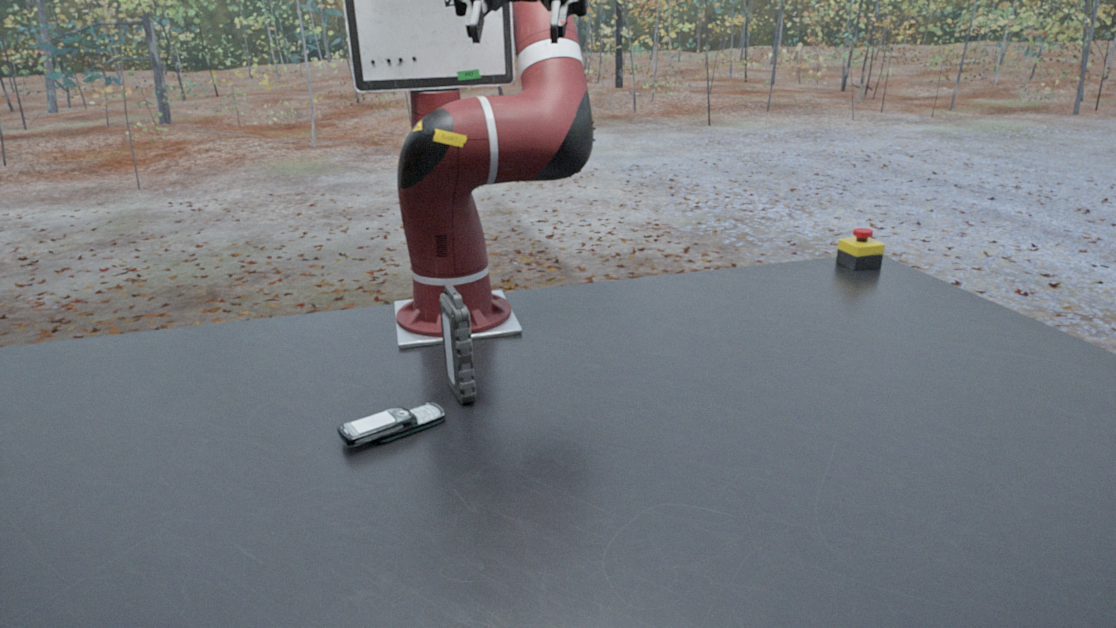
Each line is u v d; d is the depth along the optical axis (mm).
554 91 1070
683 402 959
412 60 1057
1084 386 968
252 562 683
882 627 587
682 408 944
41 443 900
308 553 693
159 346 1188
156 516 753
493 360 1101
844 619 596
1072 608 598
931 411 917
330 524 735
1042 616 591
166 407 984
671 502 755
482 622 605
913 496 751
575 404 962
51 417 965
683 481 789
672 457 835
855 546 681
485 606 622
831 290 1356
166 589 650
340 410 964
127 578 665
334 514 750
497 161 1040
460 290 1178
